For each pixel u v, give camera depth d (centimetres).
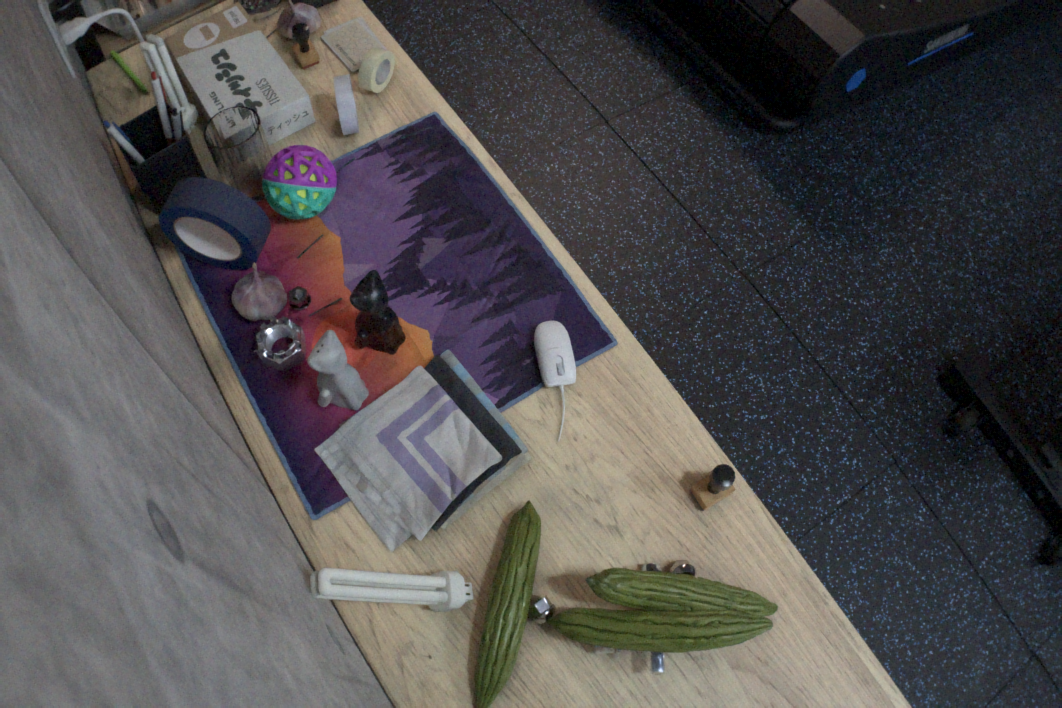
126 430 32.8
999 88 203.6
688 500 78.8
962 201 184.2
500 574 72.1
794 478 152.8
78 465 23.6
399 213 92.4
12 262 26.6
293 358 82.4
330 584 62.8
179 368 60.8
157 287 74.4
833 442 156.2
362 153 96.2
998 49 211.6
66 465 22.4
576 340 85.8
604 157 185.1
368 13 107.5
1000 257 177.4
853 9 160.7
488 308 87.2
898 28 161.8
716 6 177.0
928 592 143.0
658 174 183.4
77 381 28.6
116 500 25.8
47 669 13.8
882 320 168.6
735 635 66.4
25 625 14.0
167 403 47.0
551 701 70.2
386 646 72.0
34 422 21.3
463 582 72.3
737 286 171.1
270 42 104.9
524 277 89.1
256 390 82.4
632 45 201.9
